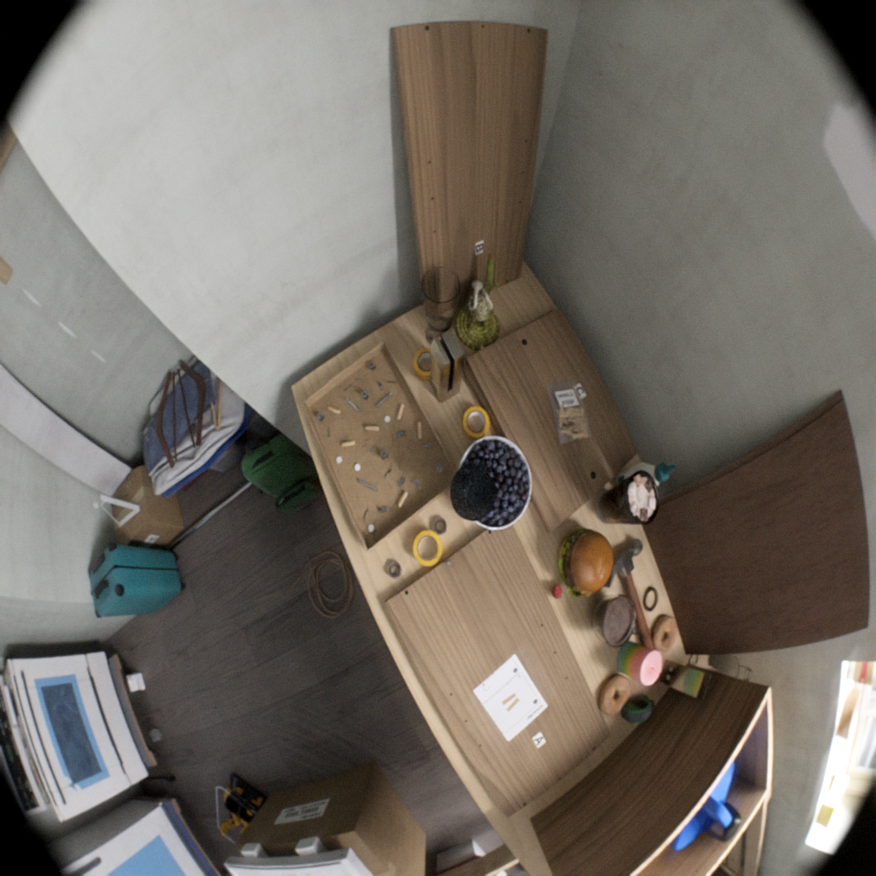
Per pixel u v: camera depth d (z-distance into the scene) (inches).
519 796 17.89
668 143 10.87
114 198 6.07
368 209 18.96
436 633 21.57
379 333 27.96
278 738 41.42
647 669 17.64
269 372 25.90
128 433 42.55
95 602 25.55
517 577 22.66
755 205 7.43
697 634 19.38
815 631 6.93
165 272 11.88
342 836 23.97
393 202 19.60
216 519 51.06
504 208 22.02
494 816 17.81
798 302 7.03
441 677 20.74
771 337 9.87
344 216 18.31
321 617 48.10
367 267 23.62
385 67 10.69
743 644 14.15
